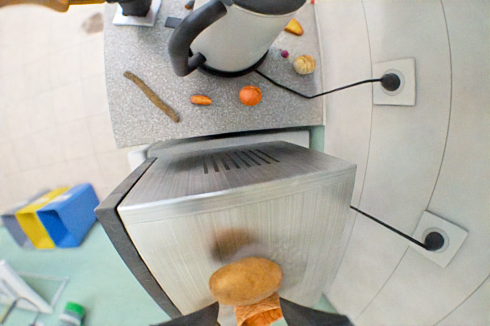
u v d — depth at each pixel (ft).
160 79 0.974
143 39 0.846
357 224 1.205
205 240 0.639
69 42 2.257
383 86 0.729
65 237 2.553
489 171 0.335
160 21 0.833
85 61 2.587
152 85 0.971
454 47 0.351
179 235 0.600
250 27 0.509
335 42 1.036
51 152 2.886
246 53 0.741
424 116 0.614
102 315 1.324
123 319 1.355
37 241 2.145
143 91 0.936
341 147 1.289
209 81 1.071
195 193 0.590
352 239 1.265
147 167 0.978
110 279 1.935
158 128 1.072
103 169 3.494
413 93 0.622
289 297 1.007
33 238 2.058
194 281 0.700
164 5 0.794
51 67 2.283
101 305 1.463
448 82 0.444
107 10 0.678
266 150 1.148
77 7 1.968
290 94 1.260
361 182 1.136
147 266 0.626
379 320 0.871
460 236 0.442
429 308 0.518
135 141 1.049
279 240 0.755
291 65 1.186
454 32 0.317
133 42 0.832
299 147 1.173
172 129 1.103
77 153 3.160
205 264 0.681
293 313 0.334
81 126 3.026
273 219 0.700
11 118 2.151
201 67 0.967
